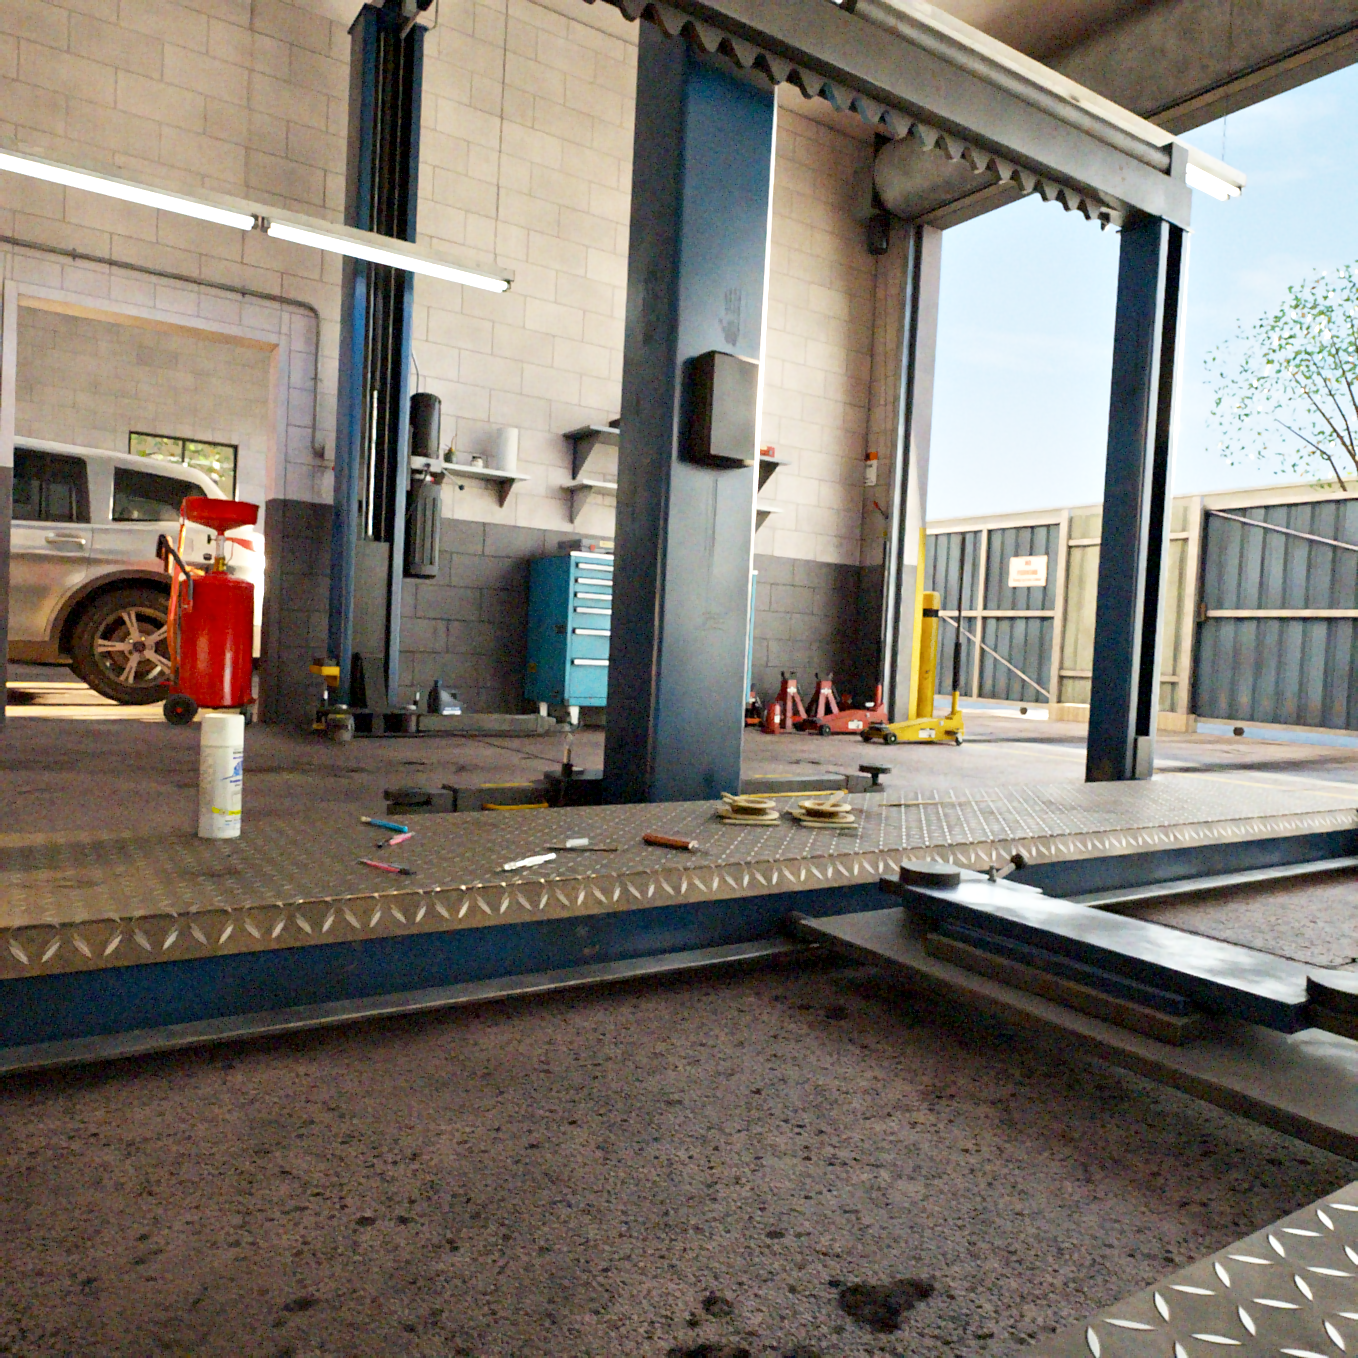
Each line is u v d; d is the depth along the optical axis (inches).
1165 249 138.59
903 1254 36.12
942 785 173.21
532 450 250.26
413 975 55.91
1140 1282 35.21
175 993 49.46
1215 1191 41.68
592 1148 42.60
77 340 445.42
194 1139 41.67
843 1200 39.53
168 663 253.30
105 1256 33.73
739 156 108.85
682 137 105.21
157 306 204.55
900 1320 32.50
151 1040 46.90
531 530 251.36
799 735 263.93
